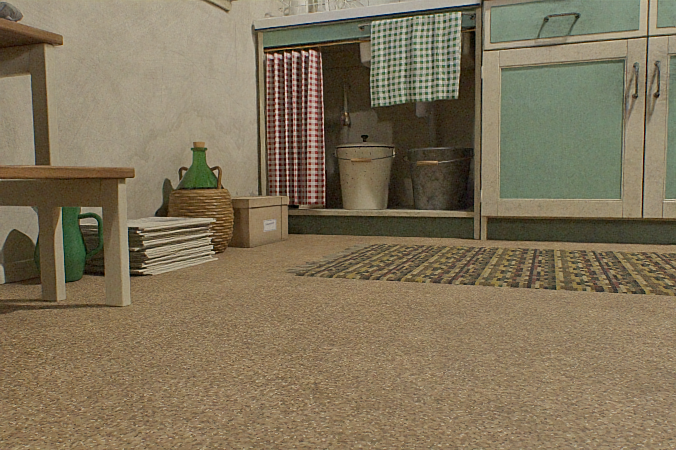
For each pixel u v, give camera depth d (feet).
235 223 6.393
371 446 1.639
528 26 6.414
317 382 2.156
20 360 2.460
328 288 3.981
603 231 6.481
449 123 8.613
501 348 2.554
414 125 8.802
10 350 2.607
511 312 3.224
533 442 1.652
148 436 1.718
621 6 6.077
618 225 6.422
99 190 3.462
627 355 2.436
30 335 2.856
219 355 2.499
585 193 6.369
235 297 3.714
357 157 7.491
